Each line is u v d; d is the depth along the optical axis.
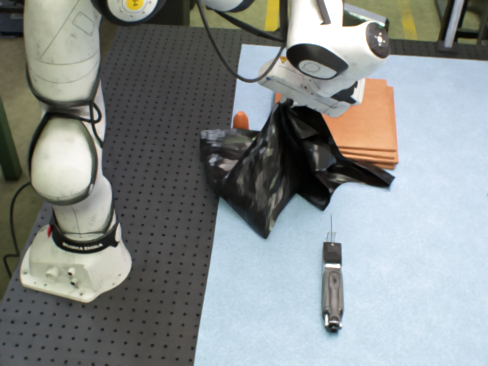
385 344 1.210
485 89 1.828
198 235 1.404
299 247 1.381
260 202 1.385
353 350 1.199
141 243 1.383
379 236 1.409
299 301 1.278
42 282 1.289
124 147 1.611
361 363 1.180
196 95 1.778
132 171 1.548
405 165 1.581
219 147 1.546
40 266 1.266
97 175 1.066
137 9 0.858
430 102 1.775
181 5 3.336
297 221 1.436
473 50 1.987
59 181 1.000
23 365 1.163
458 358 1.191
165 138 1.643
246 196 1.394
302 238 1.400
